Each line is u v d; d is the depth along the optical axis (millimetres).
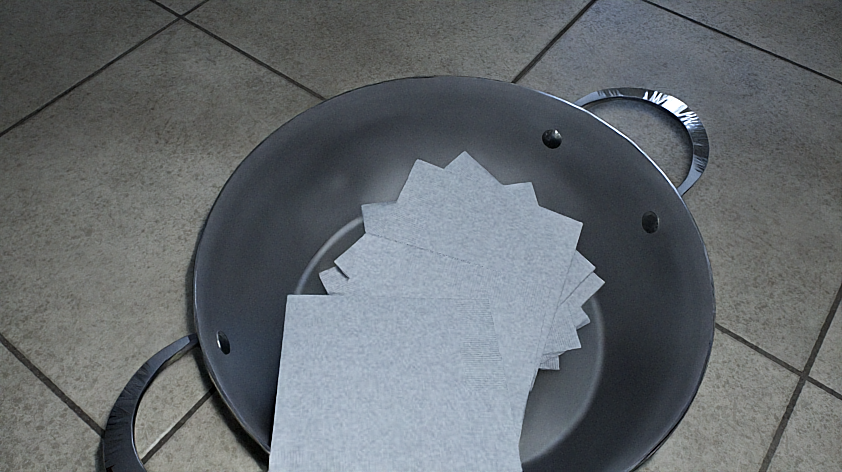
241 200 460
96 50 663
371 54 667
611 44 681
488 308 417
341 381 367
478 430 356
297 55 664
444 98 518
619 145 477
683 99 637
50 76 641
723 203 565
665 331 440
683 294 433
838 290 518
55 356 476
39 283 510
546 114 505
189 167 579
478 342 397
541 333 428
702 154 472
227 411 455
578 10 712
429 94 514
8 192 560
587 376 471
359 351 383
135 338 485
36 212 548
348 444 341
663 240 460
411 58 664
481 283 431
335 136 511
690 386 374
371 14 703
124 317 495
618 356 469
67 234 536
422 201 461
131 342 483
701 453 444
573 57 669
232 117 614
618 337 477
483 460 344
